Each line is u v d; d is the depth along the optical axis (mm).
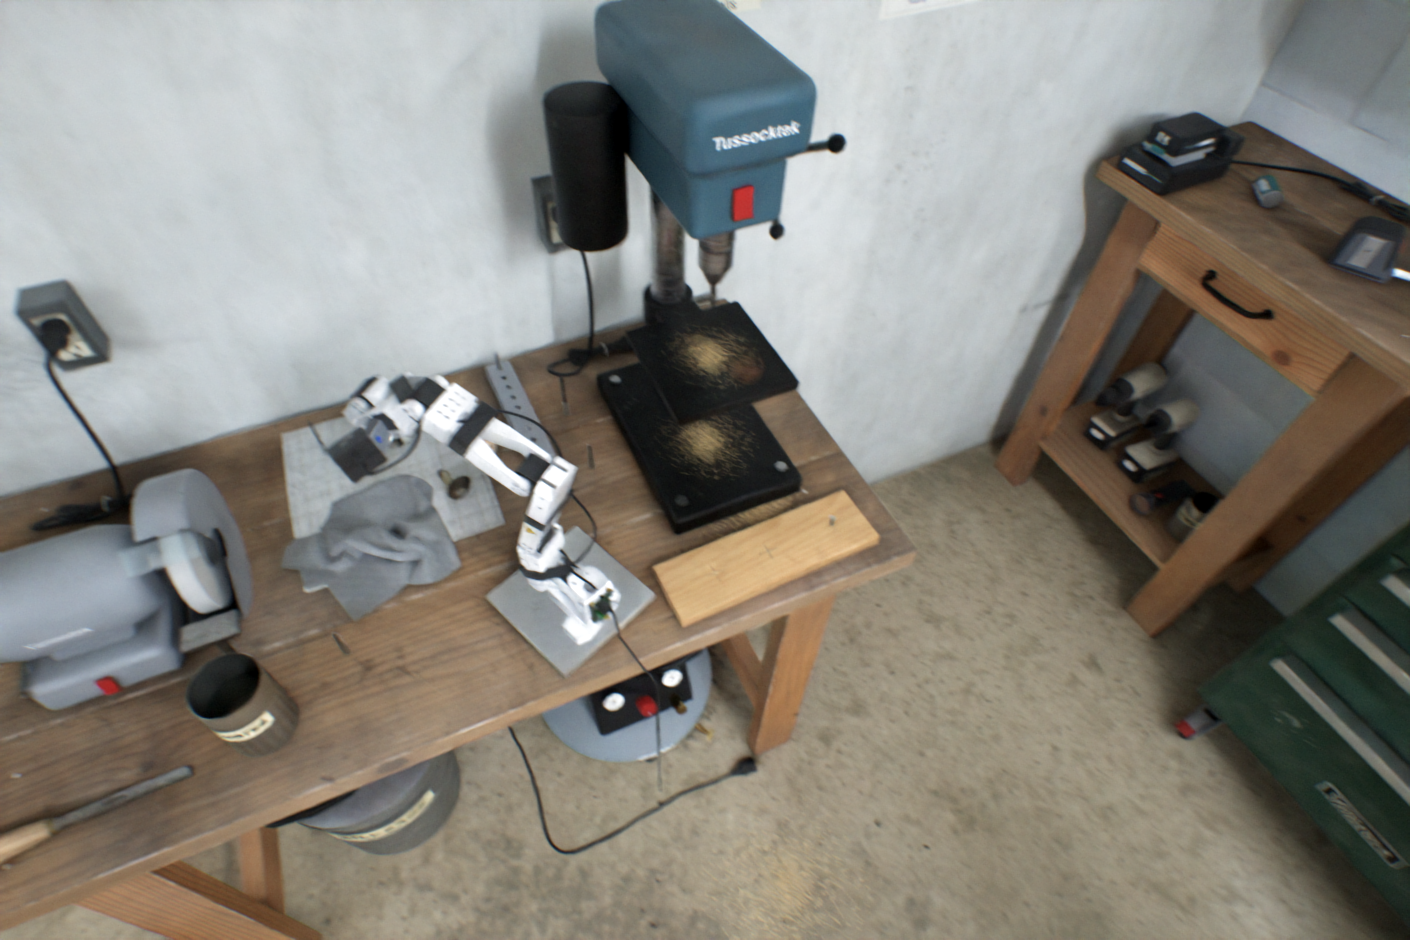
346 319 1163
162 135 896
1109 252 1691
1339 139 1541
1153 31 1416
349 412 889
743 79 712
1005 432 2333
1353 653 1334
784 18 1107
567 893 1548
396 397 815
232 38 858
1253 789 1690
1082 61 1397
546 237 1147
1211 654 1894
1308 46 1542
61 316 946
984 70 1321
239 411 1200
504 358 1341
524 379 1282
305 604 1008
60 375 1046
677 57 741
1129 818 1649
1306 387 1398
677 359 1016
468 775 1693
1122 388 1866
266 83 902
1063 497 2202
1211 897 1554
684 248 1036
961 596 1992
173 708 918
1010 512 2166
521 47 989
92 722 906
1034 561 2063
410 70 955
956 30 1240
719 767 1709
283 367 1177
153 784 856
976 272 1713
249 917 1218
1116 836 1626
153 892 1023
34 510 1102
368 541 1038
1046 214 1668
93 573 834
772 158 755
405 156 1027
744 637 1706
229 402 1182
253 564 1047
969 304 1789
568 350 1328
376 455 811
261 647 969
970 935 1508
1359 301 1274
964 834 1626
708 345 1034
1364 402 1318
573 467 829
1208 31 1473
